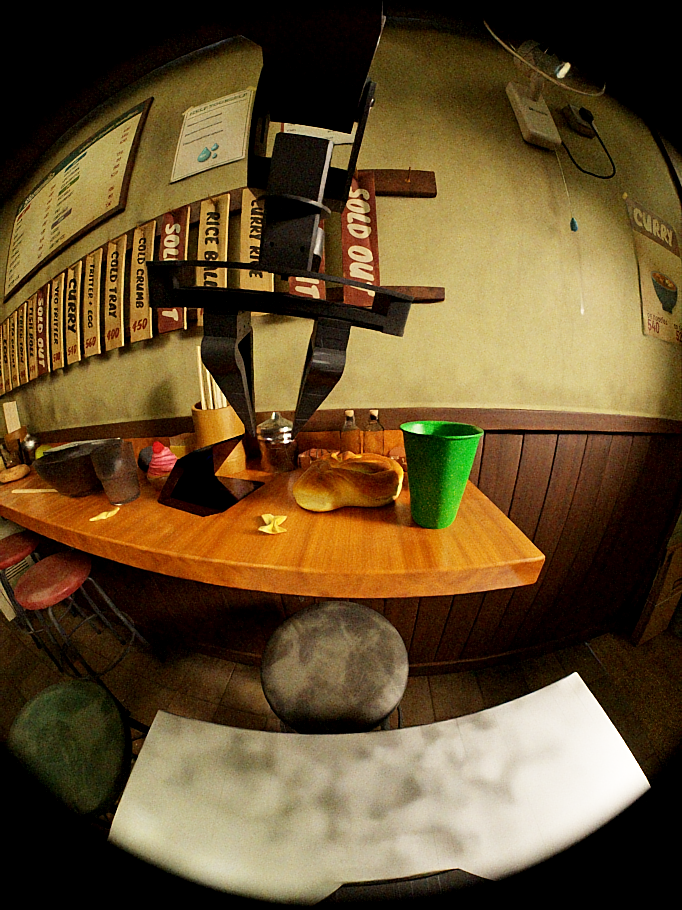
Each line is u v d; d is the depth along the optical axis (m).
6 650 0.409
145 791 0.067
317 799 0.095
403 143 0.316
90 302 0.419
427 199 0.357
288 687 0.312
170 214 0.356
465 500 0.294
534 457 0.487
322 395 0.152
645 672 0.404
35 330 0.446
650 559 0.551
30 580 0.389
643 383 0.405
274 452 0.406
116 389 0.511
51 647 0.574
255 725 0.557
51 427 0.565
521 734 0.121
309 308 0.117
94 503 0.288
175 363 0.484
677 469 0.451
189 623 0.752
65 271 0.401
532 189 0.316
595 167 0.250
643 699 0.315
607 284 0.354
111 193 0.339
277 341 0.461
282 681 0.322
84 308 0.424
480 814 0.065
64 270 0.400
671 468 0.456
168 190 0.361
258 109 0.054
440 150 0.314
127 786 0.064
